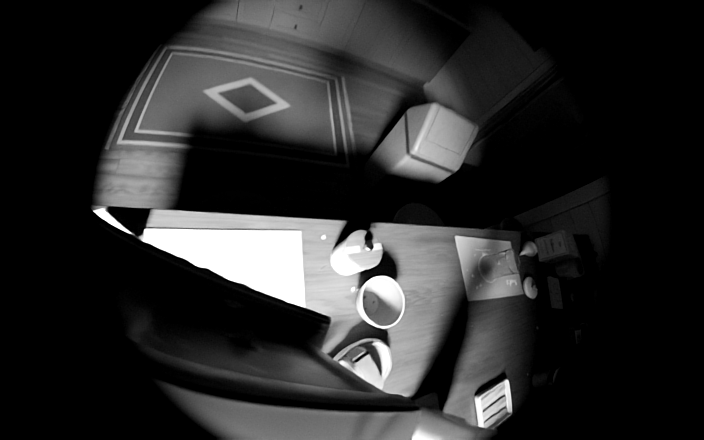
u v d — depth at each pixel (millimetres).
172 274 113
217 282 129
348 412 59
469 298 634
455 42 2273
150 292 92
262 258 453
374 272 546
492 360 589
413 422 75
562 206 1422
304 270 481
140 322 58
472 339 588
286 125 1747
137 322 56
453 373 527
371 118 2197
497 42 1882
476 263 699
